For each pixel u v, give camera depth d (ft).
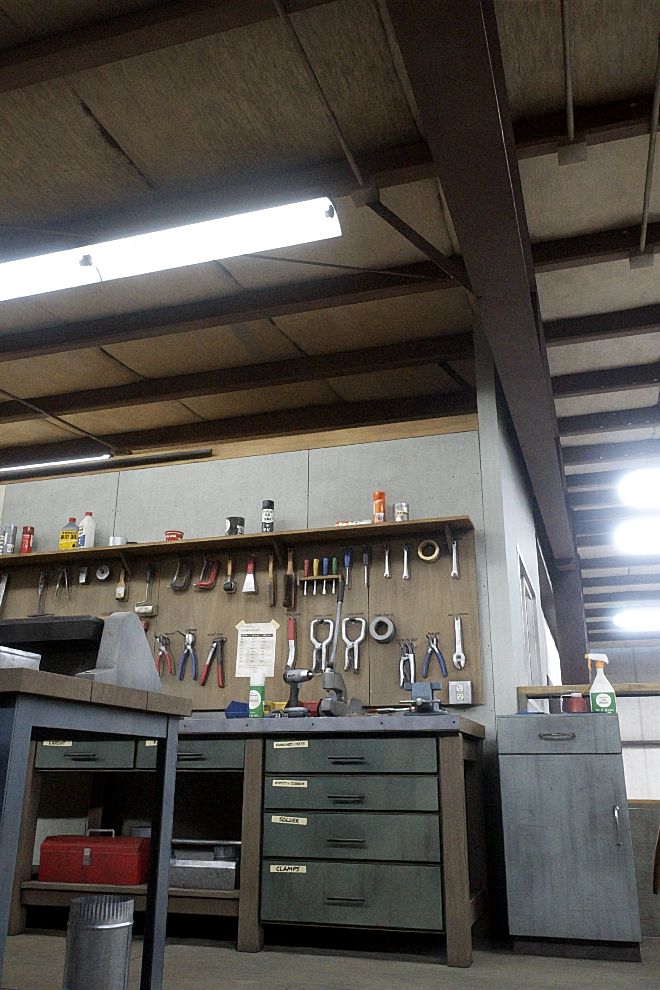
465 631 13.254
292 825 10.879
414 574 13.810
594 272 14.436
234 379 18.685
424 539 13.951
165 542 14.813
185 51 9.450
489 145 7.530
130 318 16.006
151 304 15.399
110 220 12.608
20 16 8.961
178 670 14.554
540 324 15.479
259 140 10.924
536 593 20.474
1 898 4.242
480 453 14.253
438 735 10.738
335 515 14.710
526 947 10.498
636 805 12.170
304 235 11.884
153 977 5.535
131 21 9.028
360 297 14.351
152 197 12.177
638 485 27.357
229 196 12.035
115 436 23.162
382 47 9.518
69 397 19.977
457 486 14.190
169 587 15.132
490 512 13.867
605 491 31.273
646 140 11.121
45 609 15.795
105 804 13.951
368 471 14.787
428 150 11.204
